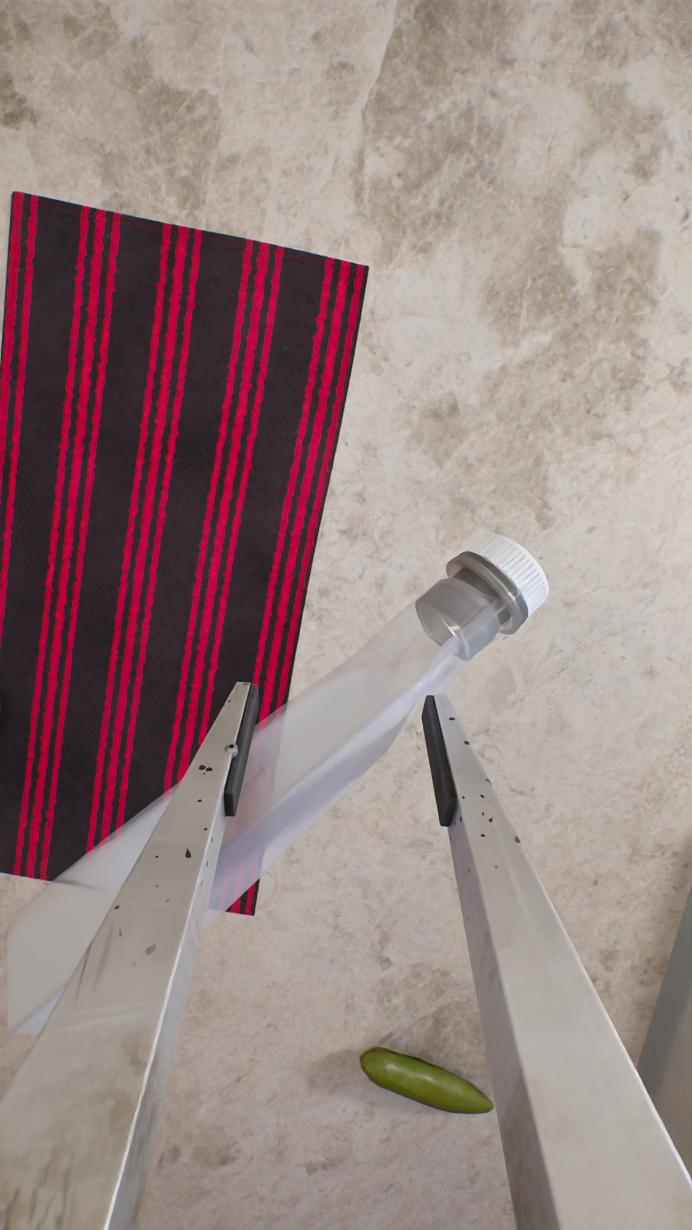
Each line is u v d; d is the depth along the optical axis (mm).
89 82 440
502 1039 69
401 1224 601
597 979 560
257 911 545
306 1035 566
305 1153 587
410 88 443
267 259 458
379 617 504
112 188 451
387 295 465
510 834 92
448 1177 593
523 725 521
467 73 442
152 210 453
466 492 489
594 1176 55
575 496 491
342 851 537
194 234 455
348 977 557
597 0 435
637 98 445
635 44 440
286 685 511
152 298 461
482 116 446
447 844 537
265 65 439
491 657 511
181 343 467
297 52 438
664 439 484
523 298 466
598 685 516
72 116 443
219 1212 596
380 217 456
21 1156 52
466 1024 566
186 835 86
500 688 515
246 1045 567
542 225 458
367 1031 566
